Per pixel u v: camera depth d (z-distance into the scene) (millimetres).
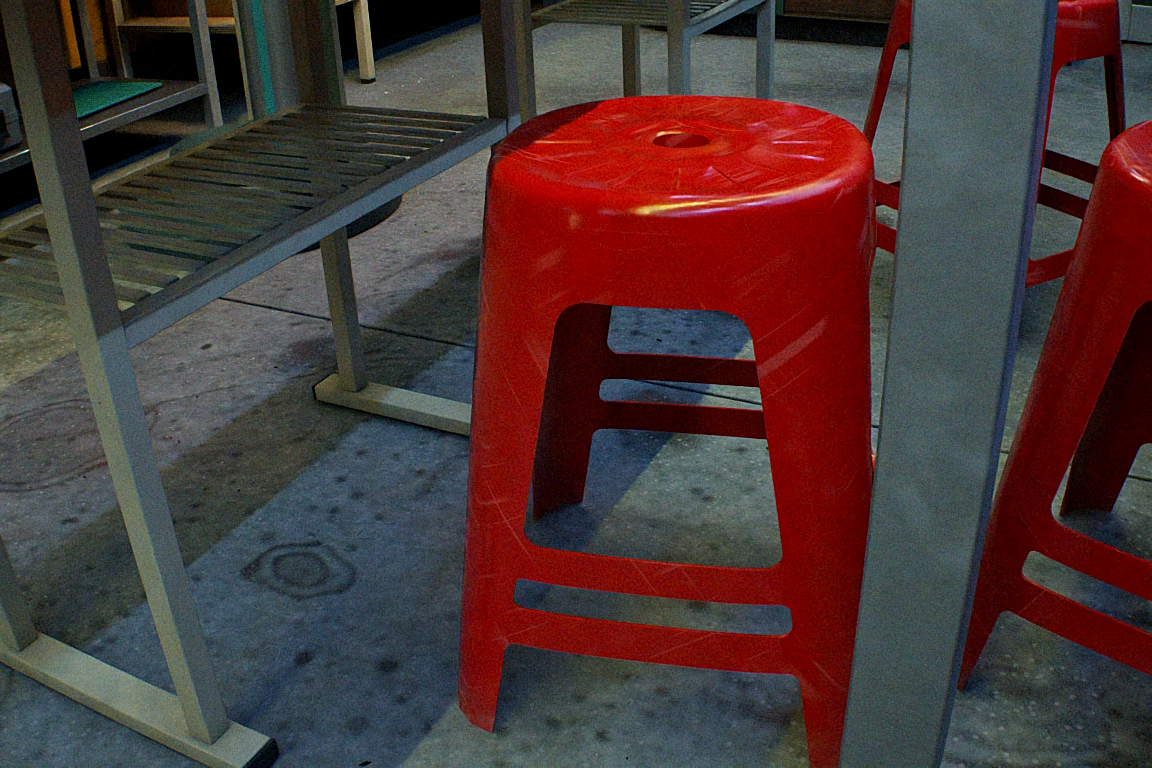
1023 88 477
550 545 1175
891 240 1565
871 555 621
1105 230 780
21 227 942
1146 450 1272
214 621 1083
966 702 940
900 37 1478
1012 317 527
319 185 983
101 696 952
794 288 747
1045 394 847
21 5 623
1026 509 866
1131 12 3207
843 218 757
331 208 933
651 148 832
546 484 1205
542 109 2711
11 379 1568
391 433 1391
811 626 833
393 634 1060
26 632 1009
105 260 720
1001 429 594
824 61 3063
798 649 840
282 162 1058
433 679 1003
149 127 2791
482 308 844
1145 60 3052
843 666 855
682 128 873
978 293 528
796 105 923
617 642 867
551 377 1124
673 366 1127
